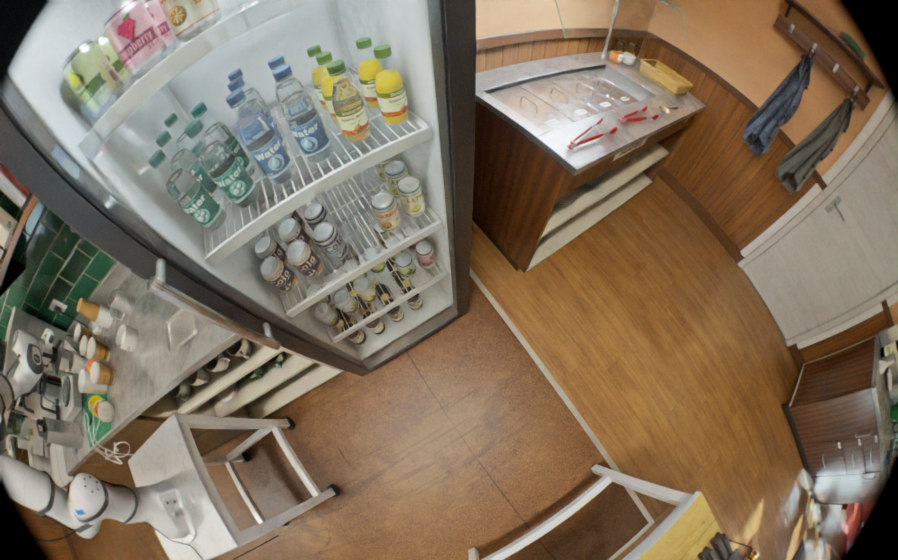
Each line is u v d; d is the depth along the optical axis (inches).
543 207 40.24
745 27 21.73
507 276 62.57
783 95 21.73
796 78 16.42
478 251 65.59
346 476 46.34
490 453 47.53
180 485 18.75
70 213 5.10
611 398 49.73
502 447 47.86
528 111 36.03
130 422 19.90
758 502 29.20
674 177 68.91
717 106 42.96
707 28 30.89
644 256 62.70
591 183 51.07
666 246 63.58
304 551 38.16
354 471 46.82
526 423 49.47
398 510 43.26
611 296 58.99
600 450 45.43
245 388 40.02
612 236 65.57
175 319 23.69
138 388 20.15
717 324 53.16
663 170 71.39
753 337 49.87
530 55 42.21
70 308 19.99
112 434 17.61
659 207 69.16
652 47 48.54
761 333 49.82
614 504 39.92
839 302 25.33
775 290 48.11
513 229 52.26
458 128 17.59
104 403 17.14
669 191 71.83
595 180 51.39
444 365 55.33
